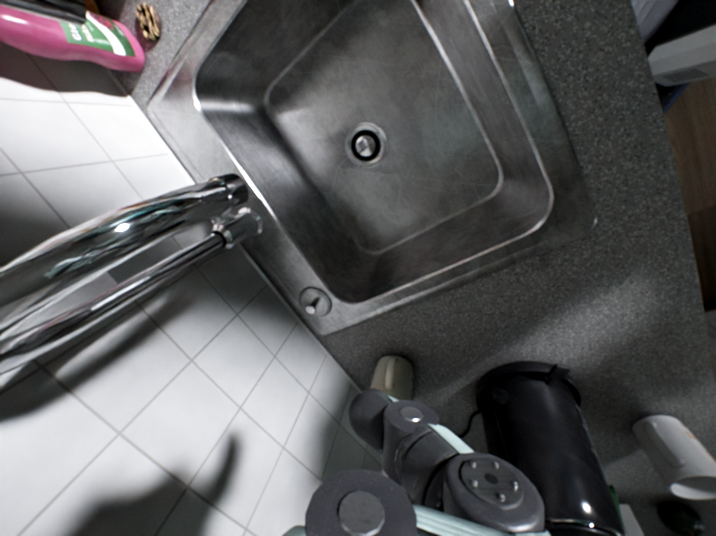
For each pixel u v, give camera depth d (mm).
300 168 538
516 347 414
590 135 265
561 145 274
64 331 182
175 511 239
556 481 284
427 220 532
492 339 420
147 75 368
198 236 405
